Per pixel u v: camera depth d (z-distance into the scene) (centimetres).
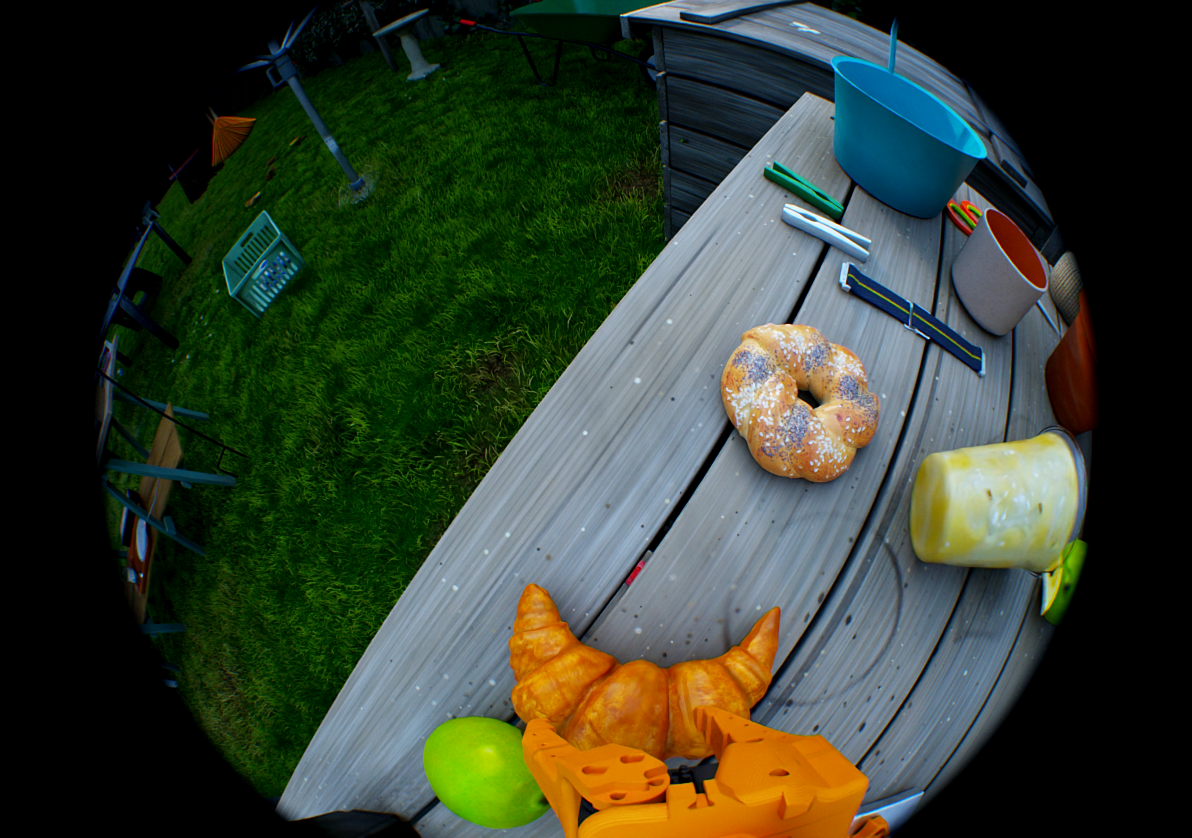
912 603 18.2
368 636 98.2
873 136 22.2
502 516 23.4
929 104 21.1
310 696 92.0
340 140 200.5
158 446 101.0
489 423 115.4
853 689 17.2
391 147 179.5
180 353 162.8
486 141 161.3
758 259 26.9
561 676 15.9
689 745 13.9
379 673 20.8
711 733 12.2
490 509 23.6
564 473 23.7
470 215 145.6
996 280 18.1
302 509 114.7
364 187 168.0
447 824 16.4
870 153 24.1
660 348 25.5
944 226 26.9
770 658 16.9
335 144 137.7
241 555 106.9
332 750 18.6
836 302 25.0
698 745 13.9
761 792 5.4
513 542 22.8
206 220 233.8
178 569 110.8
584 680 16.0
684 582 20.9
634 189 139.1
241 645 99.9
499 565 22.5
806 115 33.3
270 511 116.3
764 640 17.2
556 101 170.7
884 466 21.2
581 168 144.8
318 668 94.5
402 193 159.4
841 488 21.3
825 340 21.4
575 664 16.4
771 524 21.3
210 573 110.7
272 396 132.6
